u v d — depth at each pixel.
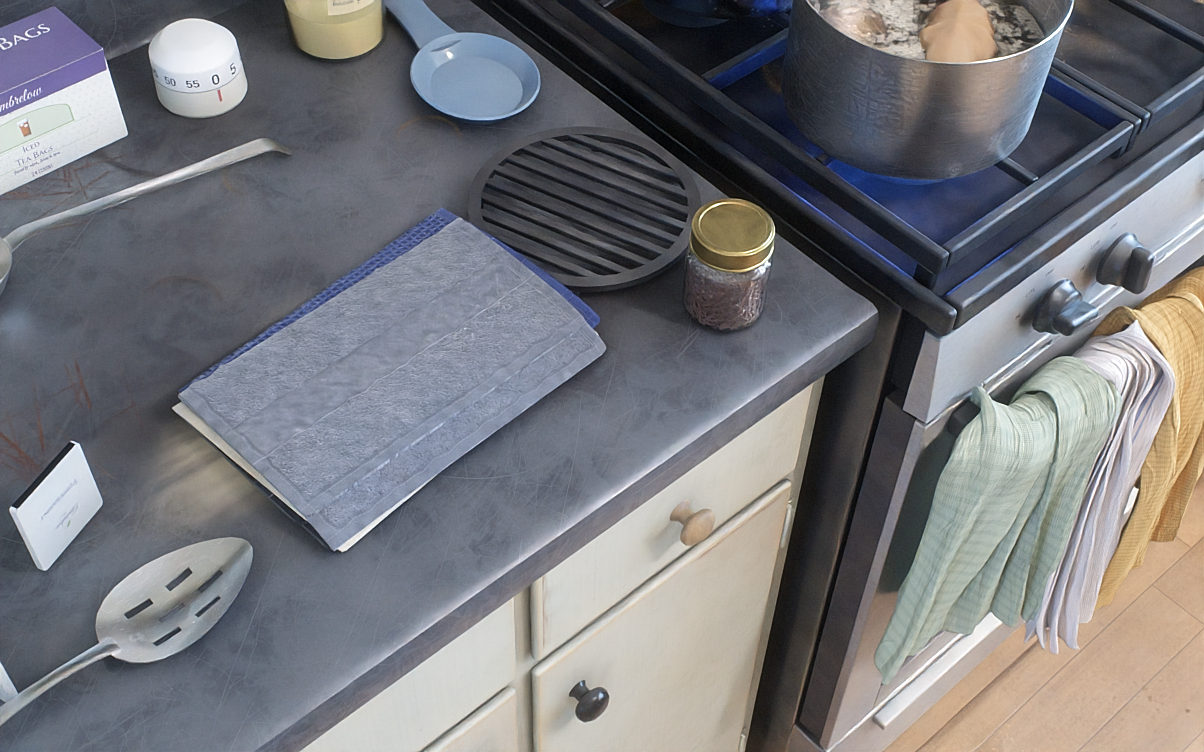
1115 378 1.157
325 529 0.910
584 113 1.207
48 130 1.111
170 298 1.053
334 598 0.895
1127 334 1.179
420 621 0.886
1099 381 1.158
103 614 0.871
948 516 1.180
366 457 0.934
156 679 0.856
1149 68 1.262
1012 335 1.155
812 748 1.583
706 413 1.000
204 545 0.903
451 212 1.123
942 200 1.145
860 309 1.069
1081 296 1.143
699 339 1.046
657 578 1.166
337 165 1.153
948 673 1.747
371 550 0.919
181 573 0.897
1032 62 1.039
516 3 1.283
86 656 0.845
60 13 1.127
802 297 1.077
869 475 1.235
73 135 1.129
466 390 0.976
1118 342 1.182
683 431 0.989
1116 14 1.311
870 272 1.090
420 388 0.973
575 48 1.246
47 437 0.968
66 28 1.116
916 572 1.242
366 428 0.949
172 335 1.030
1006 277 1.078
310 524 0.923
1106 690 1.891
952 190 1.153
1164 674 1.910
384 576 0.907
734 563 1.254
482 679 1.042
